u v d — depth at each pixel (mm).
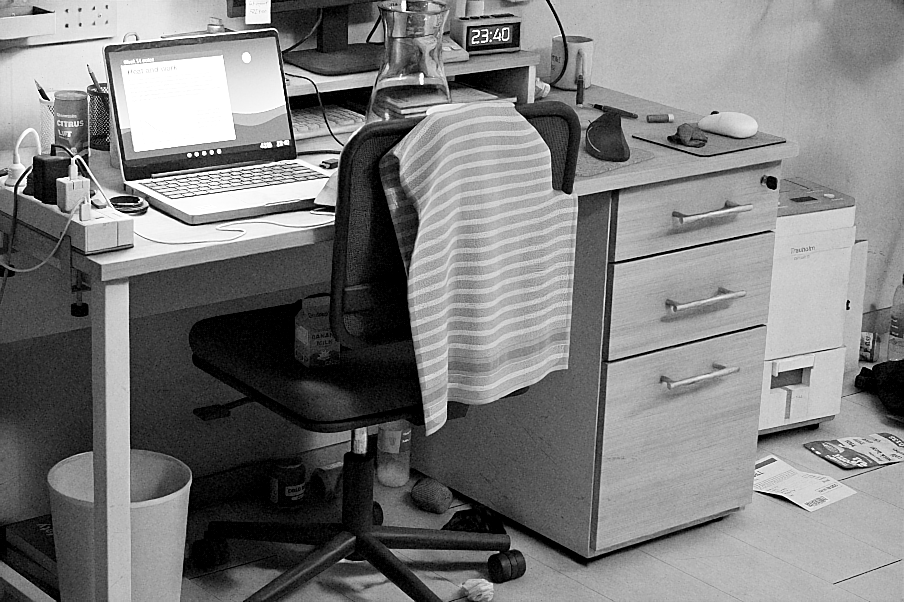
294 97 4019
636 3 4489
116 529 3246
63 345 3850
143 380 3975
